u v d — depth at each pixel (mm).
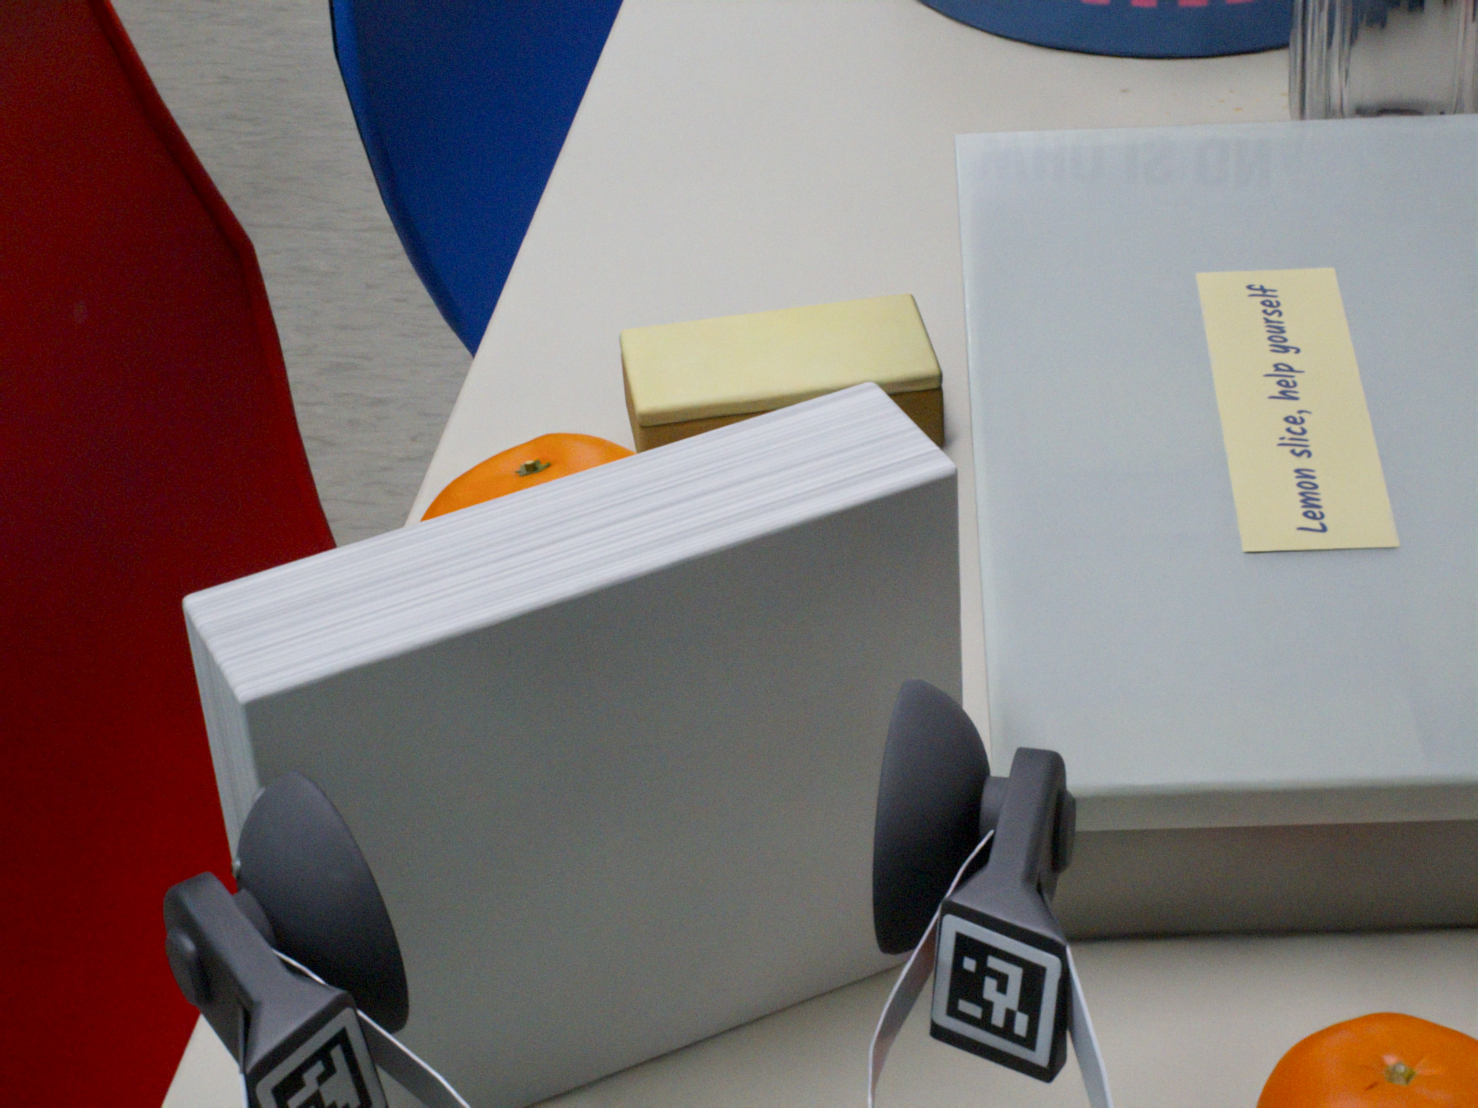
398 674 605
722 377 854
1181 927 706
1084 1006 435
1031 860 452
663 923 668
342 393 2269
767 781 661
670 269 947
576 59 1541
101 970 1025
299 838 455
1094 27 1032
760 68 1044
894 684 662
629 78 1043
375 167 1270
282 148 2558
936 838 461
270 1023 433
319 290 2382
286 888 454
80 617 1038
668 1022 684
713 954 679
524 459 794
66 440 1032
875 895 462
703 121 1017
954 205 968
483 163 1432
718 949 679
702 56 1052
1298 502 755
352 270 2402
